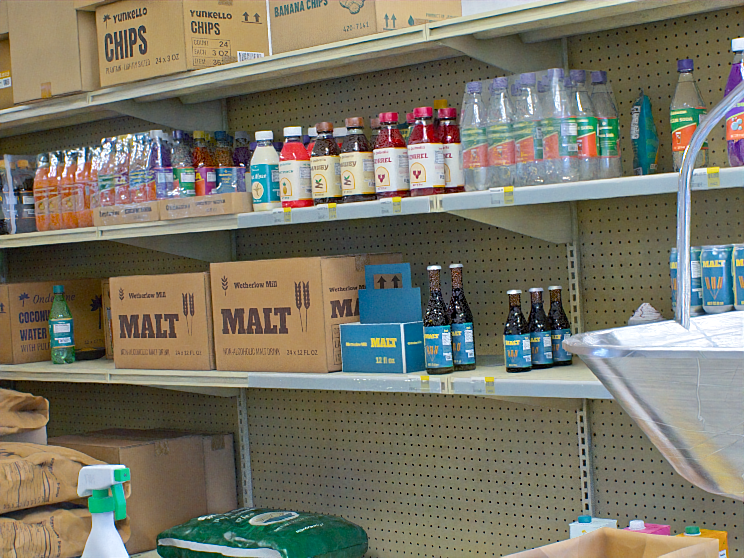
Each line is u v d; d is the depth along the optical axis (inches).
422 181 126.32
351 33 130.31
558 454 139.69
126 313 156.14
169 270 179.26
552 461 140.24
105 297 174.44
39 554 141.44
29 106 165.46
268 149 141.00
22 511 143.08
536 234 132.80
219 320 145.70
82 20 156.49
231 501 171.10
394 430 154.50
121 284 156.41
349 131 143.14
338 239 158.58
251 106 167.04
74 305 181.65
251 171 141.41
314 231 161.10
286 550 144.38
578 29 127.50
